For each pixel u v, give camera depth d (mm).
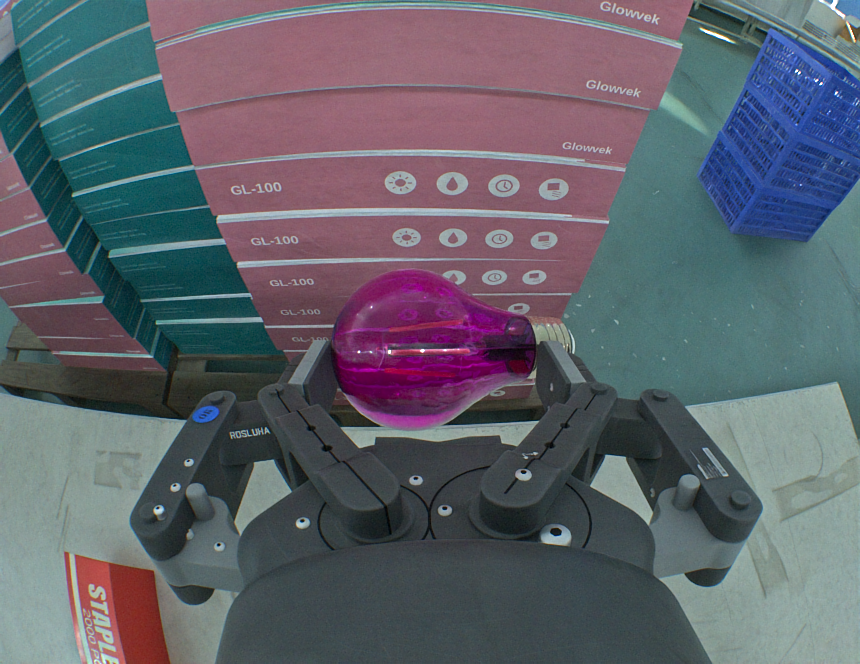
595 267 1490
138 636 152
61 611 134
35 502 182
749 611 301
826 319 1622
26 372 655
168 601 208
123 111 344
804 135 1302
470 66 338
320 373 131
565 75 358
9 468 177
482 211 508
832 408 450
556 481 78
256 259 504
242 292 750
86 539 199
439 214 499
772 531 350
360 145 402
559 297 689
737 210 1896
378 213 483
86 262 511
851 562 334
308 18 261
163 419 298
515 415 1141
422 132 404
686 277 1557
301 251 509
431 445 96
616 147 451
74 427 252
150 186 471
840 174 1491
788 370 1409
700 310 1478
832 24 5615
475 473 88
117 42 259
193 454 74
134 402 782
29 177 289
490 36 315
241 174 393
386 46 305
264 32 258
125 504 239
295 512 69
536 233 547
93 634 116
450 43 315
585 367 152
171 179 478
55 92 246
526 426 376
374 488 69
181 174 478
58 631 115
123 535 223
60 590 148
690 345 1381
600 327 1352
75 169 373
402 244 531
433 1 282
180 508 60
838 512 369
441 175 454
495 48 326
